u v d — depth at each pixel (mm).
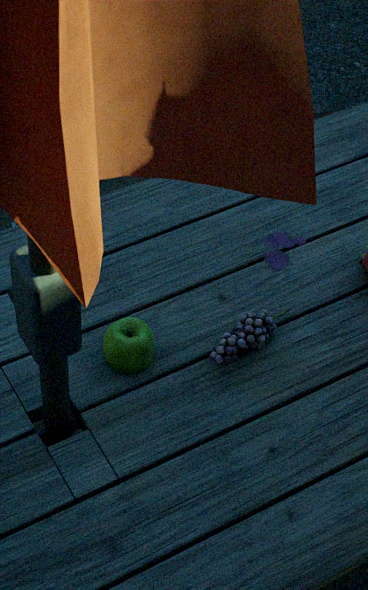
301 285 1576
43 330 1169
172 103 857
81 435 1380
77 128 799
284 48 843
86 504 1314
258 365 1473
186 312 1529
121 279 1563
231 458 1370
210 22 810
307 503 1333
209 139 893
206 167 915
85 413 1403
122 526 1297
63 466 1348
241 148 905
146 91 839
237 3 804
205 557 1276
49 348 1201
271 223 1659
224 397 1434
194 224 1648
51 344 1198
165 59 823
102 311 1521
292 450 1384
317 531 1308
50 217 869
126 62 811
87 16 746
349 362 1486
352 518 1323
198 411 1416
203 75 844
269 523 1312
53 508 1309
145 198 1680
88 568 1258
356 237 1649
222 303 1544
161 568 1264
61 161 813
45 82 767
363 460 1380
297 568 1274
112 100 831
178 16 797
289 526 1310
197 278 1573
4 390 1420
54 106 777
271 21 823
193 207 1672
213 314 1529
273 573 1268
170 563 1268
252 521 1312
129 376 1448
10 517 1296
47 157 822
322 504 1334
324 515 1323
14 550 1268
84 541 1281
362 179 1738
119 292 1547
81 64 764
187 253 1606
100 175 877
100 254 903
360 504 1337
